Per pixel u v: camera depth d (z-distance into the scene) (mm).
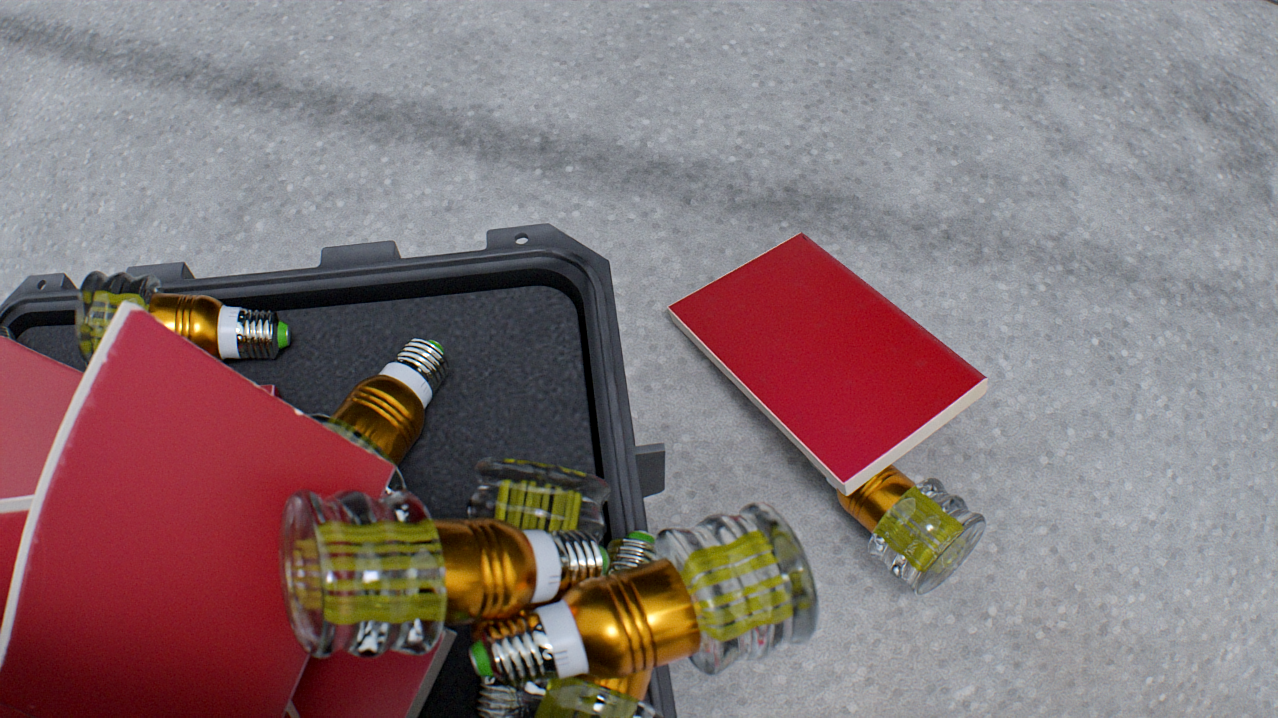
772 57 773
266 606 262
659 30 802
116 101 772
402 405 383
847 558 476
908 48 777
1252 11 826
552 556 290
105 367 248
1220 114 713
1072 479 496
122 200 683
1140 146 688
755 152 696
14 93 797
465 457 403
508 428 414
